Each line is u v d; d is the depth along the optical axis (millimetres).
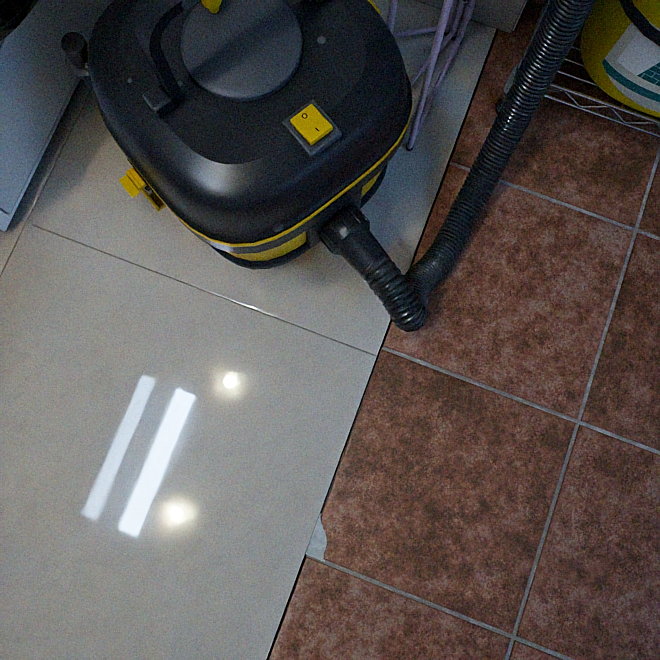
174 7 511
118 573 850
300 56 629
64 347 902
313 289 923
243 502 868
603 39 806
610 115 979
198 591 847
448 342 912
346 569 857
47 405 887
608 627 847
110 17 645
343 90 630
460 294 925
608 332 919
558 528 869
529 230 944
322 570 855
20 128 860
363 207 946
